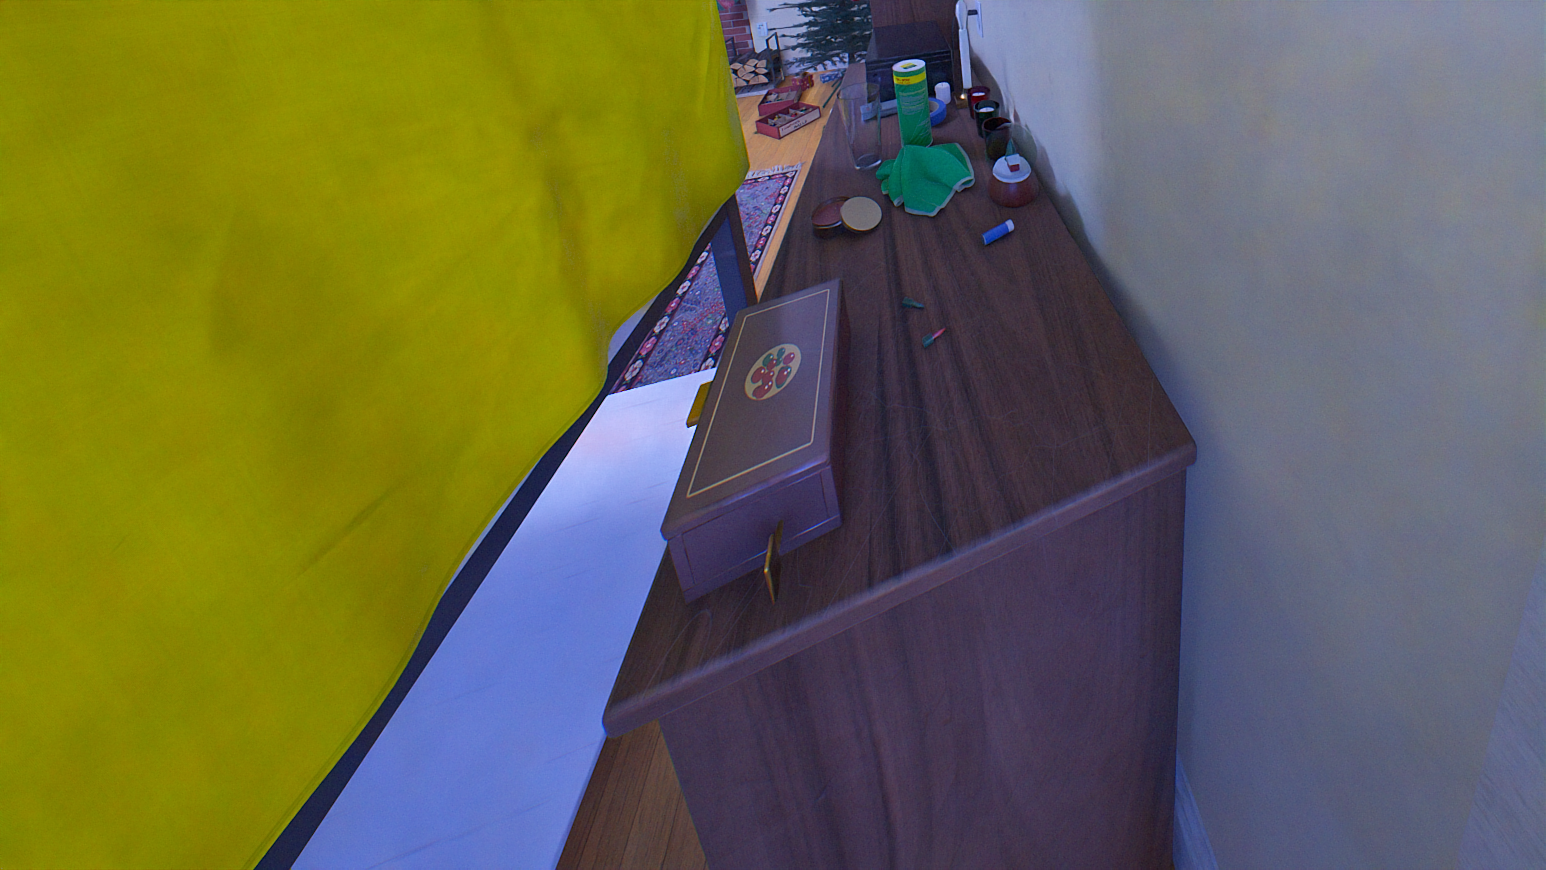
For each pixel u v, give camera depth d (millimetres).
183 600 193
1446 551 187
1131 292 459
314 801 245
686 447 746
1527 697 165
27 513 163
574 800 438
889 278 484
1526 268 152
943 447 320
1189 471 384
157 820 183
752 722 256
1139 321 448
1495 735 177
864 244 541
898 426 336
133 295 187
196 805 192
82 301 176
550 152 421
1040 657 321
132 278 187
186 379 198
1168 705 383
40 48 173
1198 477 371
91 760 171
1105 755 368
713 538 250
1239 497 320
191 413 198
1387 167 194
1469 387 173
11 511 161
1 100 165
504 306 348
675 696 224
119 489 181
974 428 331
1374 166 200
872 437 330
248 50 233
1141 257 429
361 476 256
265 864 227
